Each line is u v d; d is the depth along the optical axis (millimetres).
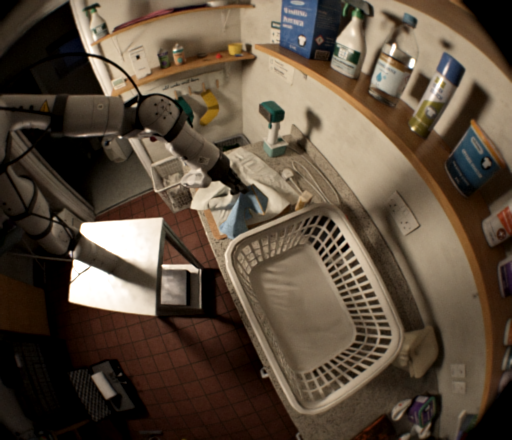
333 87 331
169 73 805
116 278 636
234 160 891
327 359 505
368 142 547
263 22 644
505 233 94
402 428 259
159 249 694
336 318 577
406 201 479
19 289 974
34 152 913
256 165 878
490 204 172
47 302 1357
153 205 1867
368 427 319
